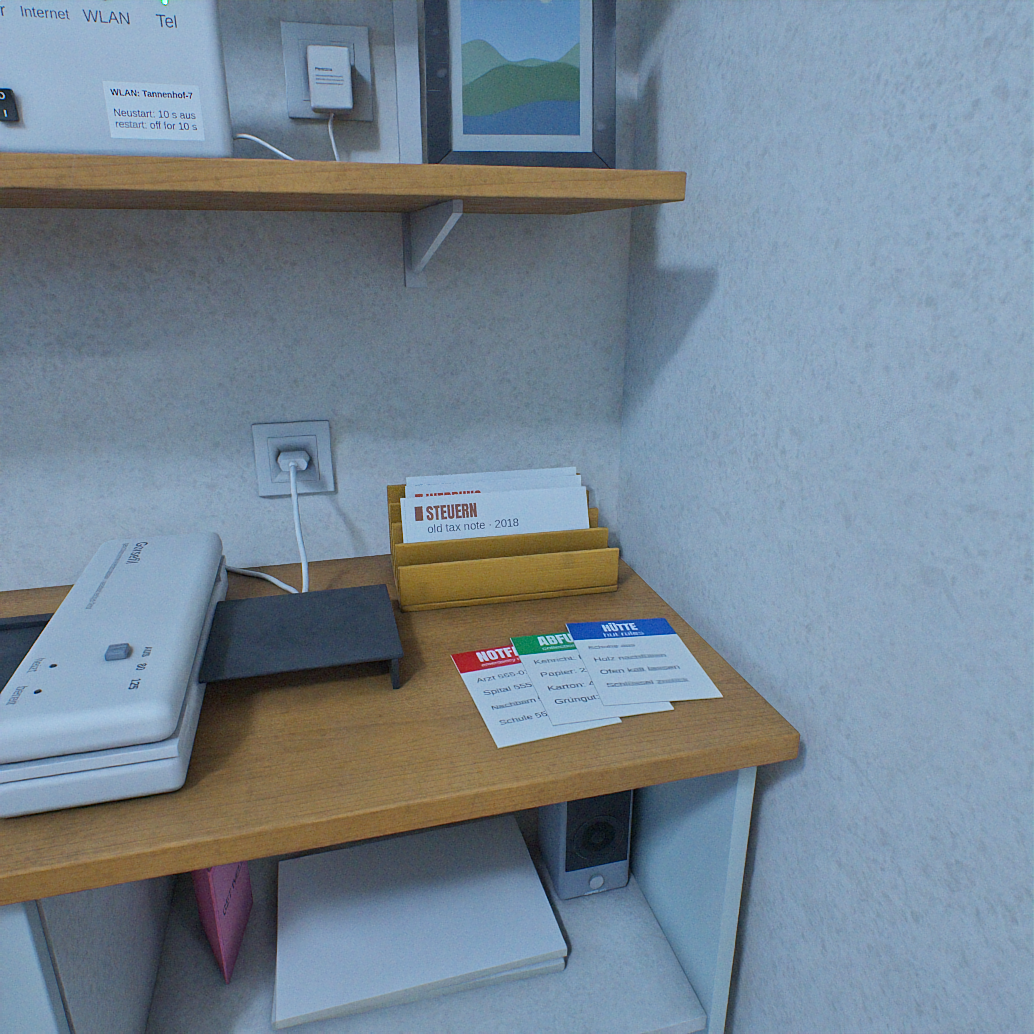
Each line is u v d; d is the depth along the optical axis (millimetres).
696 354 778
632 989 786
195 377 836
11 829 501
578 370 947
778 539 664
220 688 661
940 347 475
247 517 899
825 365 583
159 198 587
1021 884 450
